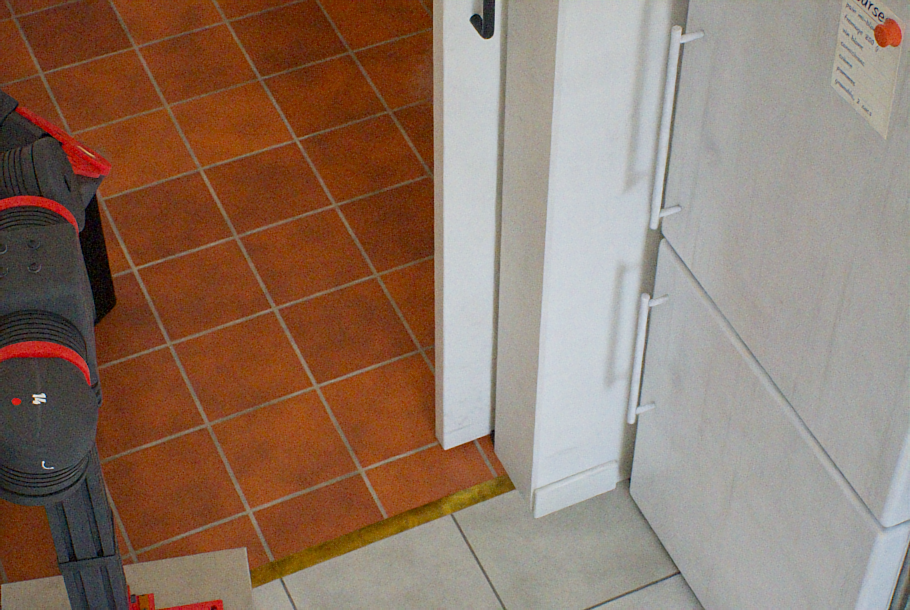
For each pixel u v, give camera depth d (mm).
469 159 2662
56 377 1675
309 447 3151
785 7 2076
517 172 2613
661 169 2421
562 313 2716
